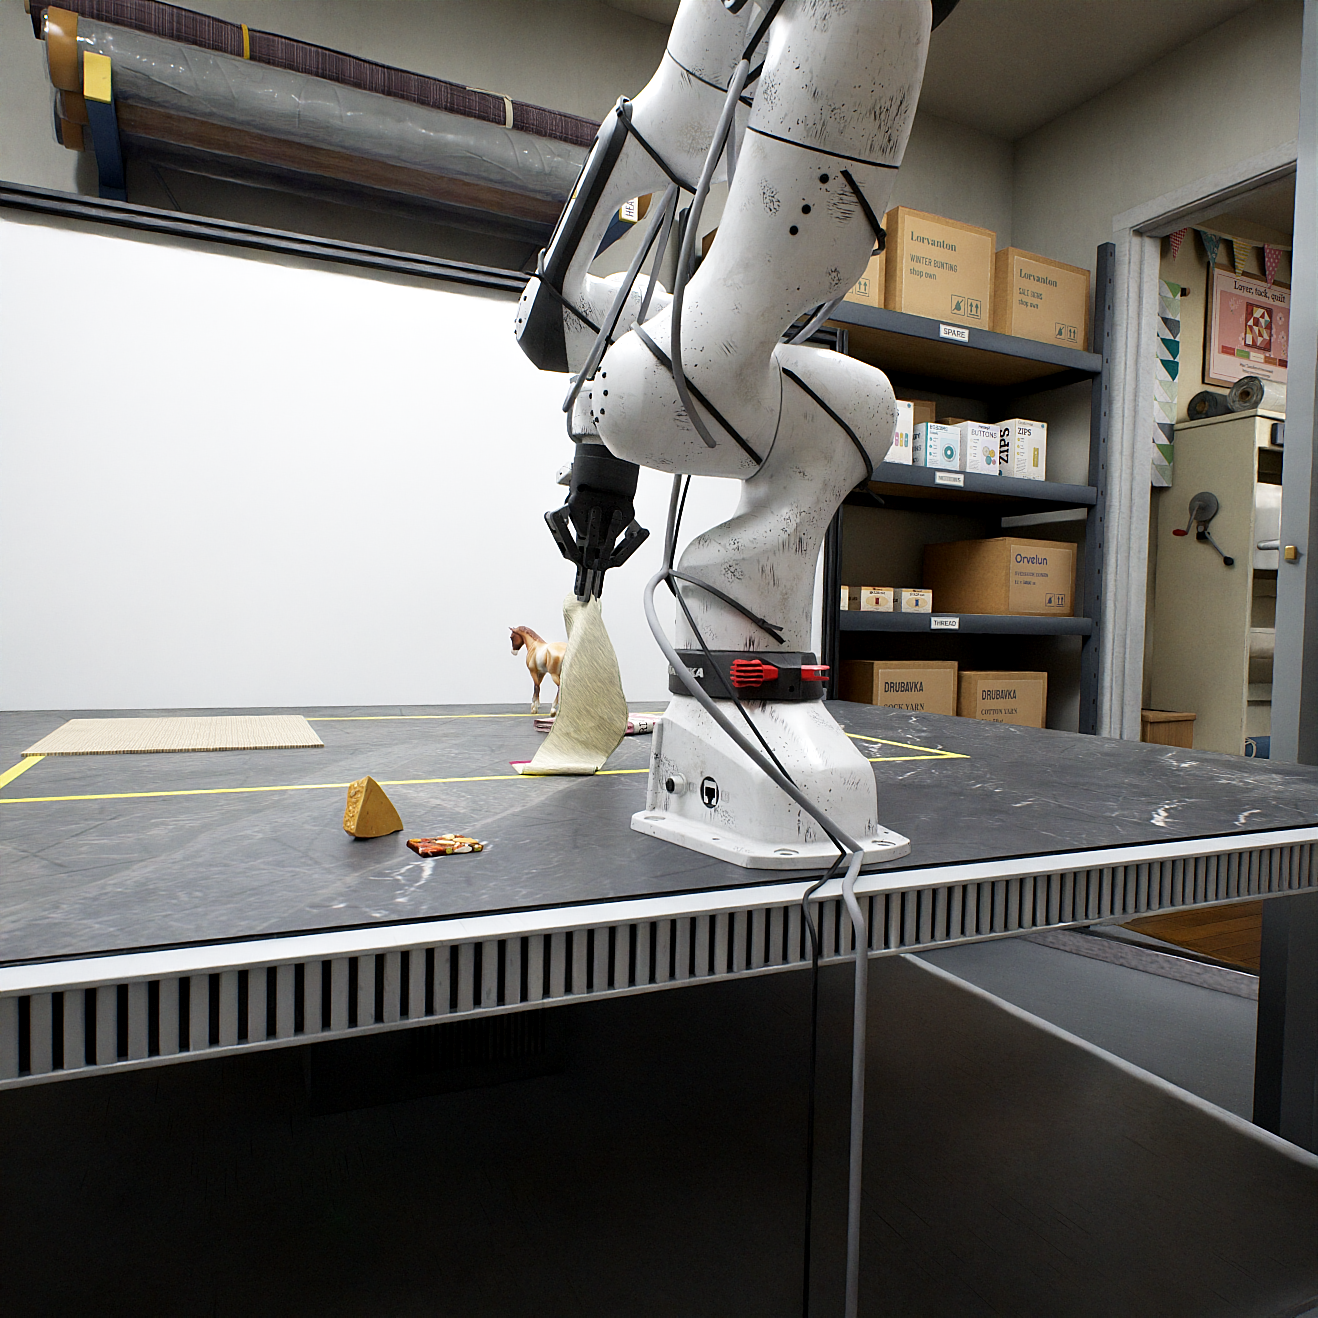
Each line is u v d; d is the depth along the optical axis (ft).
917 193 9.814
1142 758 4.058
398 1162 3.699
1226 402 11.237
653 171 2.673
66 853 2.070
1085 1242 3.302
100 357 5.103
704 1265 3.141
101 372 5.108
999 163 10.292
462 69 7.700
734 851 2.105
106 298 5.102
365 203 6.947
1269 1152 3.905
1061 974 7.998
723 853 2.133
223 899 1.759
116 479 5.158
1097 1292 3.052
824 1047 4.795
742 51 2.419
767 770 1.921
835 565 6.993
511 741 4.176
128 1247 3.169
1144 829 2.573
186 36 5.745
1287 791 3.264
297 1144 3.810
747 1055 4.687
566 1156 3.766
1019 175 10.310
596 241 2.860
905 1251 3.234
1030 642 10.164
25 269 4.949
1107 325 9.014
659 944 1.766
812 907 1.901
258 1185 3.530
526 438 6.079
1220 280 11.944
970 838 2.414
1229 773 3.666
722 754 2.254
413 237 7.587
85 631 5.131
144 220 5.073
